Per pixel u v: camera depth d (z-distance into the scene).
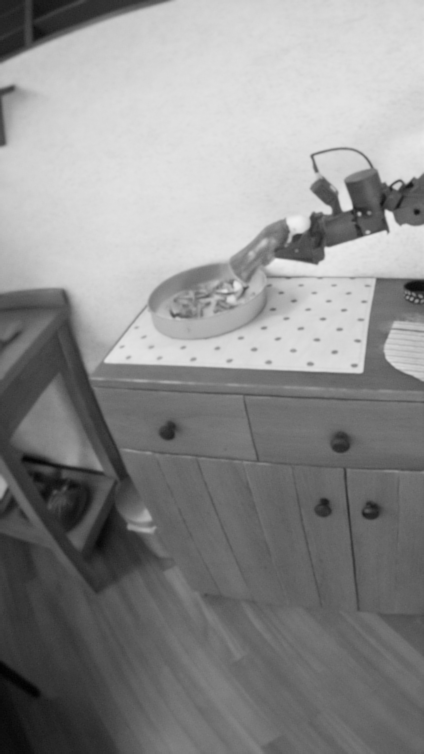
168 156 0.993
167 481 1.009
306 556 1.135
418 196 0.848
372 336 0.961
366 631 1.318
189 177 1.026
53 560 1.395
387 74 0.887
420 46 0.847
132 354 0.913
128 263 1.157
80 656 1.125
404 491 0.975
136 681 1.101
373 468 0.947
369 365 0.887
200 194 1.052
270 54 0.860
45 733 0.870
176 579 1.416
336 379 0.855
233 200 1.061
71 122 0.919
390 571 1.154
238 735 1.018
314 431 0.893
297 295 1.090
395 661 1.240
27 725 0.869
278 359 0.899
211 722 1.039
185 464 0.970
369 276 1.166
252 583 1.241
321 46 0.852
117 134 0.951
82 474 1.537
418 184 0.838
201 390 0.852
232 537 1.113
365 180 0.818
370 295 1.089
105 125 0.935
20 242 1.110
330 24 0.821
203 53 0.850
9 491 1.395
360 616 1.359
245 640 1.269
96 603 1.294
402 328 0.978
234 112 0.937
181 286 1.110
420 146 0.979
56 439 1.578
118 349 0.927
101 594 1.325
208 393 0.857
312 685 1.169
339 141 0.979
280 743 1.013
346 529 1.059
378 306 1.052
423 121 0.946
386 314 1.026
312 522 1.052
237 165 1.012
